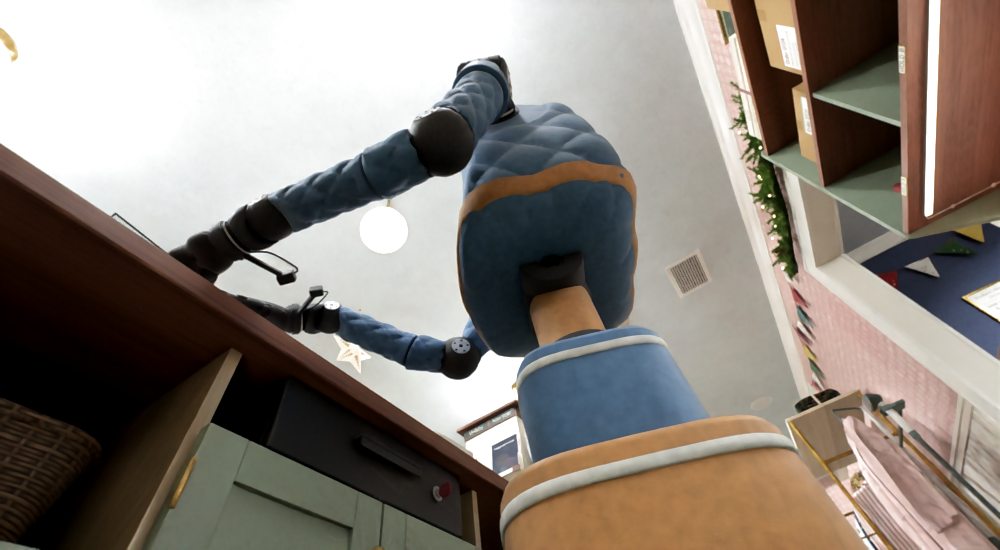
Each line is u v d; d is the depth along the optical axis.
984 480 2.027
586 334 0.495
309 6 1.836
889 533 2.365
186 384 0.576
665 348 0.478
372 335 0.888
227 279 2.566
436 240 2.612
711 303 3.293
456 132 0.557
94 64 1.849
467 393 3.514
